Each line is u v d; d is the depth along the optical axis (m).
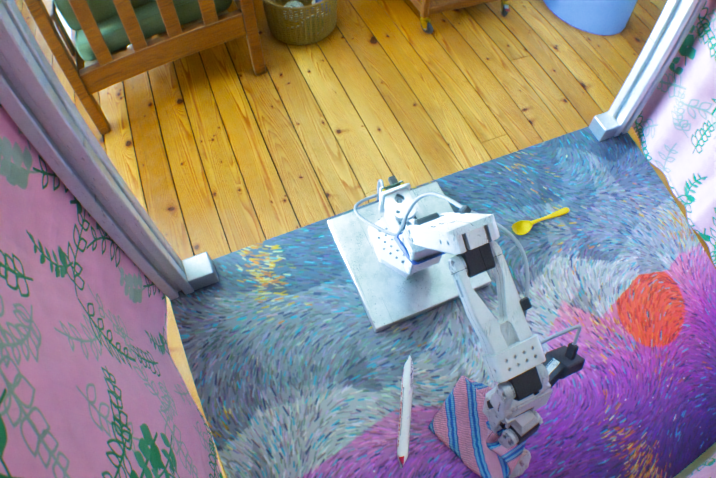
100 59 1.464
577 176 0.804
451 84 1.834
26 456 0.210
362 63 1.884
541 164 0.815
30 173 0.363
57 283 0.372
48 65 0.340
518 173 0.806
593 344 0.673
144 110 1.798
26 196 0.354
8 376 0.227
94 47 1.412
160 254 0.592
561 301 0.705
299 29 1.831
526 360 0.463
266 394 0.650
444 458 0.608
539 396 0.481
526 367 0.457
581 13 1.940
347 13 2.027
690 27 0.598
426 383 0.656
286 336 0.687
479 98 1.804
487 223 0.473
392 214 0.676
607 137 0.836
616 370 0.653
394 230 0.709
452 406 0.627
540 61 1.905
